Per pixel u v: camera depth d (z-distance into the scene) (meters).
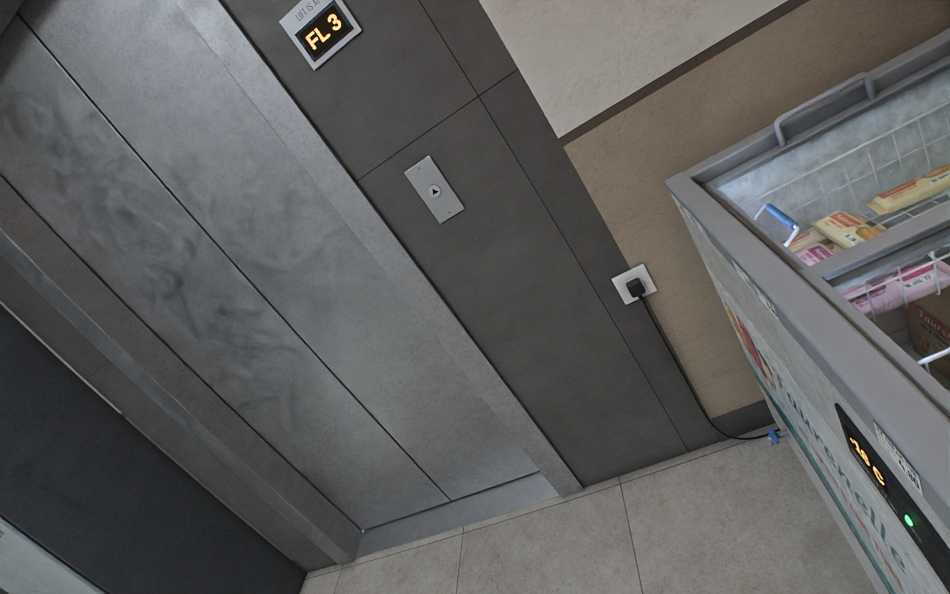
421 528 1.848
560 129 1.030
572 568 1.356
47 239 1.447
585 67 0.964
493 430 1.653
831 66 0.899
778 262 0.608
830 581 0.966
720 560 1.138
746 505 1.204
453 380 1.567
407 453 1.771
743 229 0.708
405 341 1.514
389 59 1.004
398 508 1.929
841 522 0.901
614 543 1.341
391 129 1.076
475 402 1.601
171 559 1.598
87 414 1.582
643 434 1.417
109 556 1.444
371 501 1.929
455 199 1.132
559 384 1.364
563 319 1.259
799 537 1.071
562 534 1.466
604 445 1.457
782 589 1.010
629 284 1.156
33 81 1.245
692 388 1.314
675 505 1.323
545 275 1.204
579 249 1.159
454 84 1.013
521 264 1.198
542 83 0.990
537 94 1.001
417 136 1.076
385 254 1.218
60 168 1.367
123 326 1.543
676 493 1.349
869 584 0.919
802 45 0.889
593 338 1.276
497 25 0.947
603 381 1.340
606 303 1.220
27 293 1.459
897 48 0.865
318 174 1.136
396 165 1.115
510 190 1.110
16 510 1.295
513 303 1.255
